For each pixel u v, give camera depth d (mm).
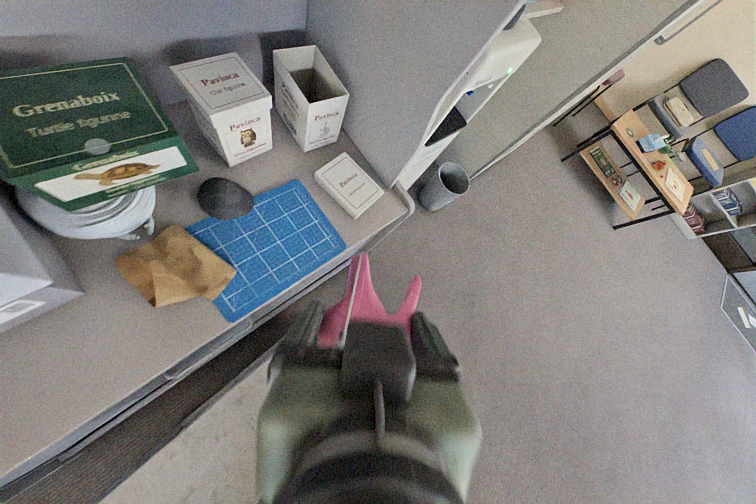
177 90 539
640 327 2021
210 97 425
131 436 856
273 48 591
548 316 1700
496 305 1571
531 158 2163
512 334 1550
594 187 2392
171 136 349
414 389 115
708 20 2159
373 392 102
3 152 281
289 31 580
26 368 372
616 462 1549
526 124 1205
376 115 575
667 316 2202
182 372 487
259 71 619
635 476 1570
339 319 213
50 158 294
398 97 502
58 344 390
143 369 416
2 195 384
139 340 425
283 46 602
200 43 491
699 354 2207
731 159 2450
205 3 444
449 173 1487
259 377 527
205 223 509
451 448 99
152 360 423
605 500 1443
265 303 509
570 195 2210
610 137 2824
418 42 412
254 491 473
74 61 405
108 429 783
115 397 395
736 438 2047
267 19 529
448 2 351
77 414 376
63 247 425
